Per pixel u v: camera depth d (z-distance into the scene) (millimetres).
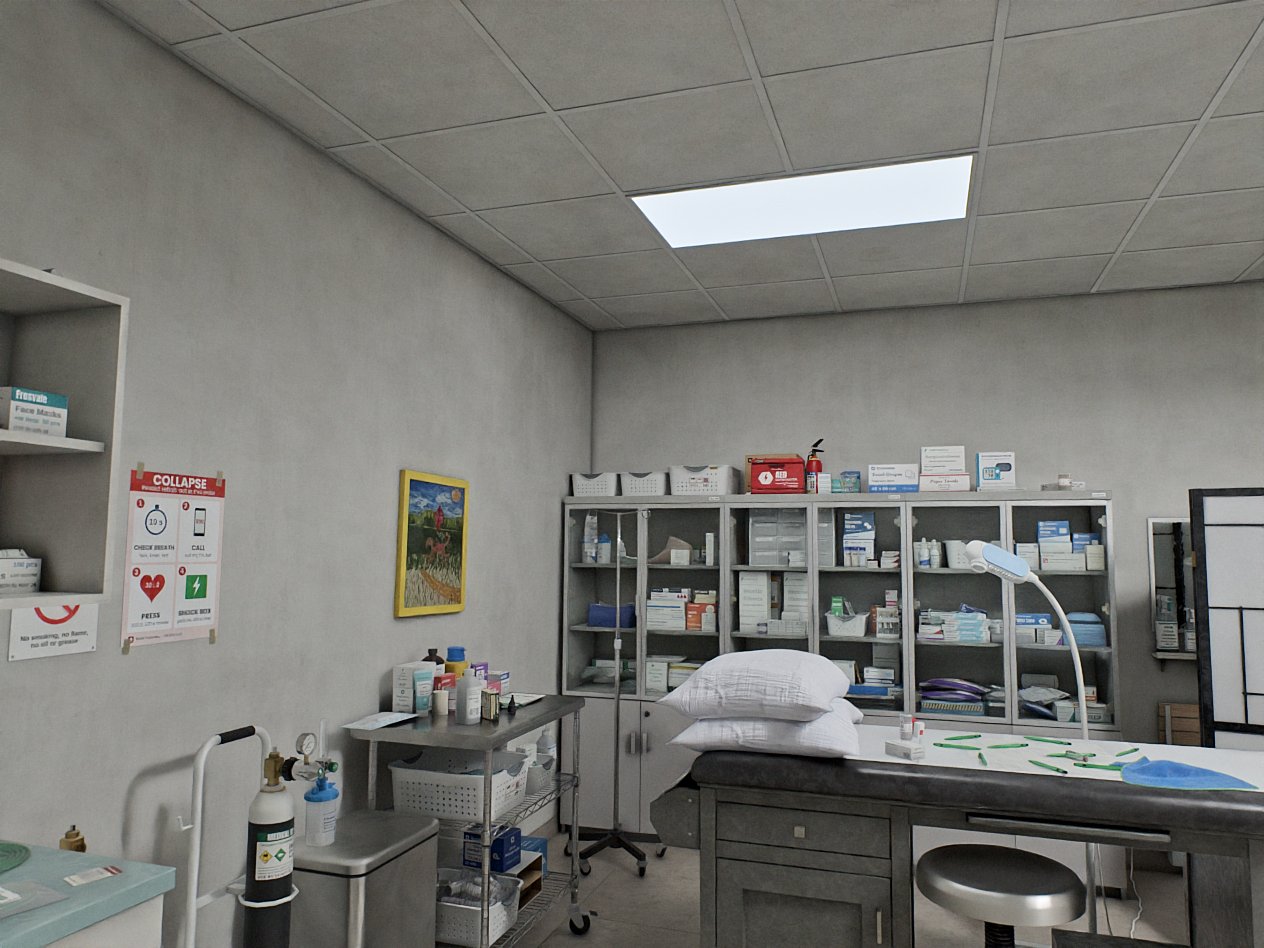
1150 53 2182
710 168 2872
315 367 2715
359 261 2940
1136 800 2102
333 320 2803
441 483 3368
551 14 2046
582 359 4863
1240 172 2861
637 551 4367
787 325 4677
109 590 1667
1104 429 4147
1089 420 4171
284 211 2595
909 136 2636
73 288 1609
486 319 3795
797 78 2316
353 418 2891
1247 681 3020
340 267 2842
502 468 3910
